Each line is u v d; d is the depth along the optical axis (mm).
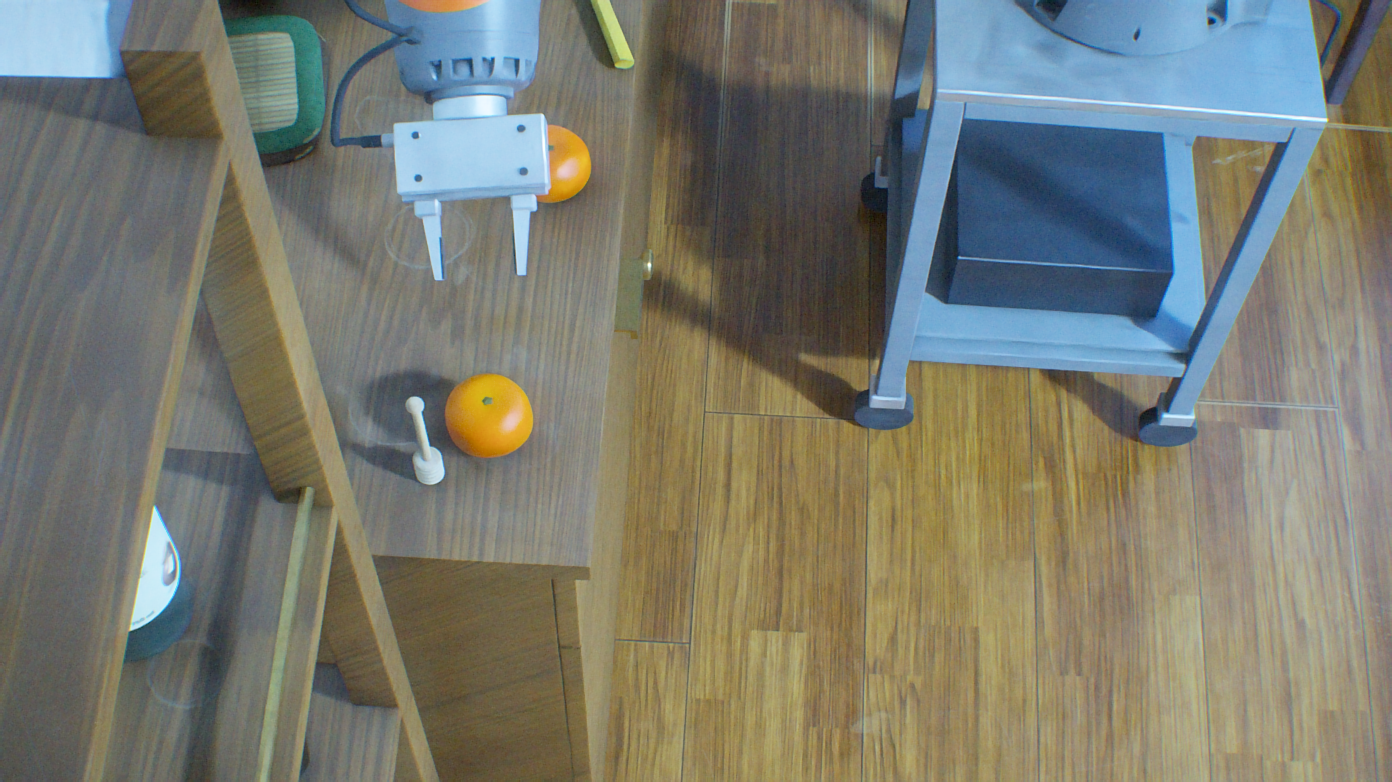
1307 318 2584
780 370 2532
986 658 2331
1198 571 2392
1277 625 2355
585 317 1565
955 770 2259
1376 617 2361
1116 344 2301
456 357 1545
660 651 2332
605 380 1536
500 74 1445
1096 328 2312
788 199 2669
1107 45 1912
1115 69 1908
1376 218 2671
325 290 1576
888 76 2782
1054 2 1935
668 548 2401
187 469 1165
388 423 1514
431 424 1514
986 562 2396
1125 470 2463
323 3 1732
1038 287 2279
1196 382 2332
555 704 1743
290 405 1049
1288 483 2456
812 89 2768
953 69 1904
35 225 819
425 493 1484
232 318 974
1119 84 1898
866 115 2746
